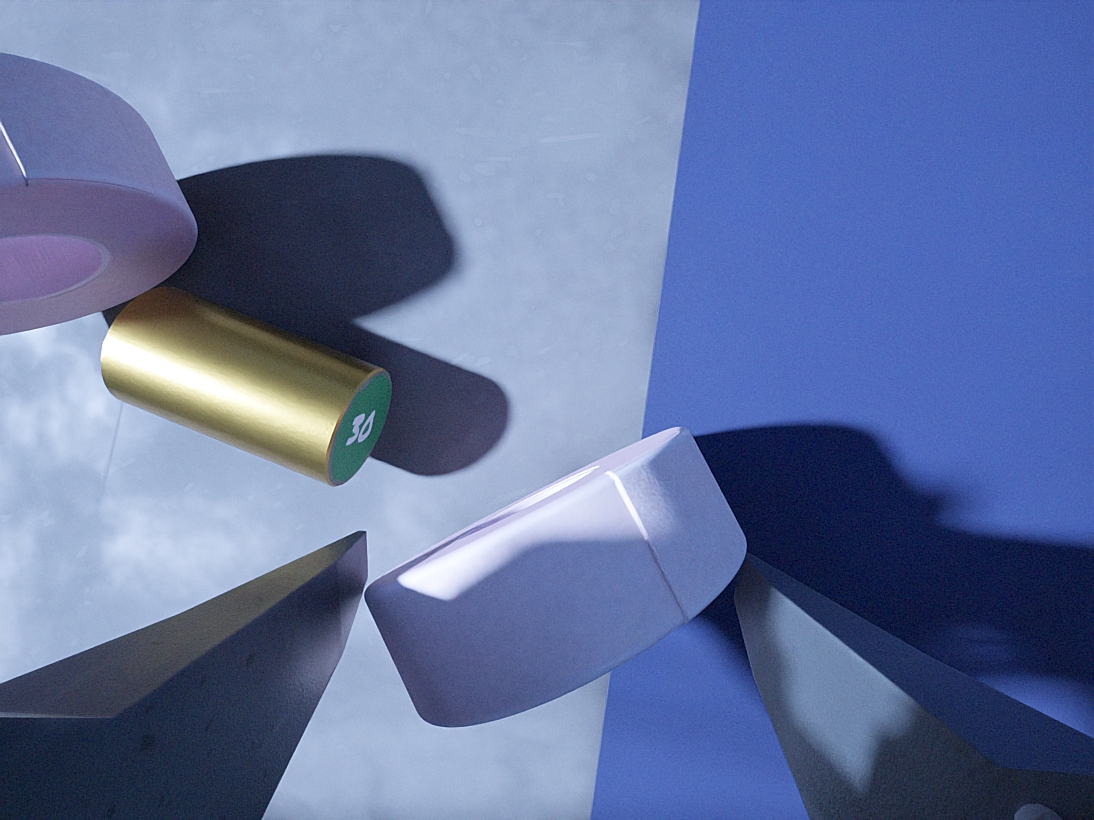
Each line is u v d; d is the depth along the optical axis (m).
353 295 0.152
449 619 0.086
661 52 0.141
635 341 0.147
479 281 0.149
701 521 0.093
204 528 0.161
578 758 0.157
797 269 0.139
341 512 0.157
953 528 0.140
